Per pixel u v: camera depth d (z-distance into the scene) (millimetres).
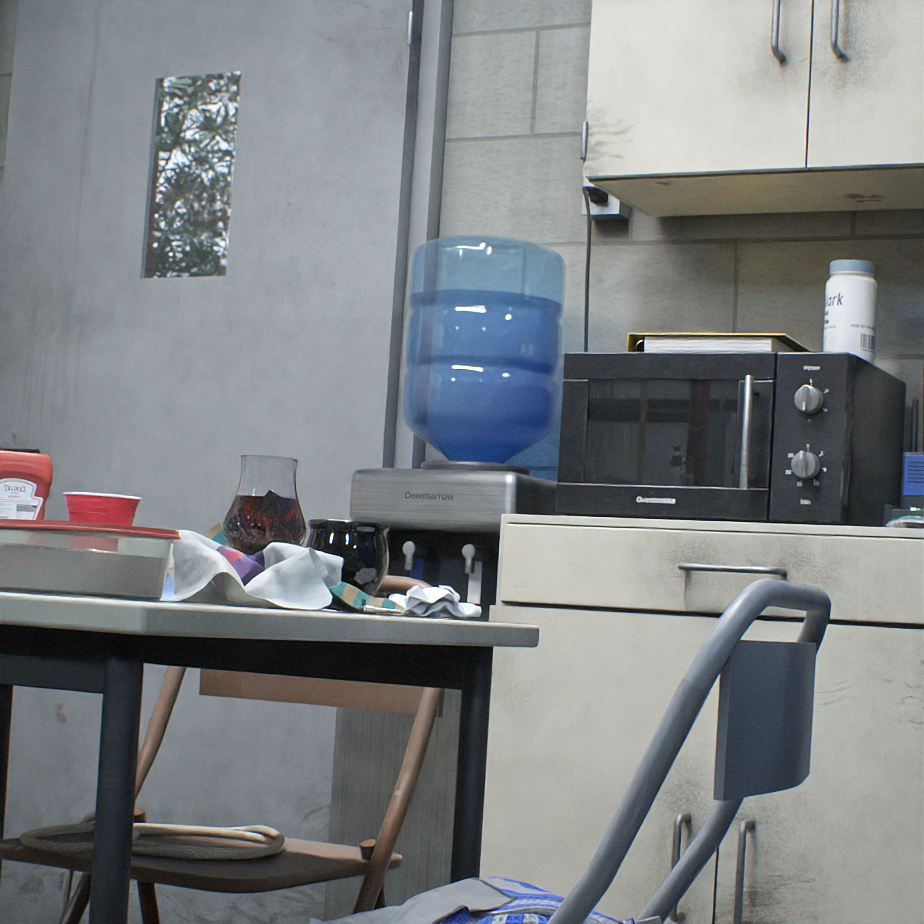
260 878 2095
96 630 1533
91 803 3823
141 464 3837
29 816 3886
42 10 4045
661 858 2798
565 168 3601
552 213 3605
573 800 2864
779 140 3076
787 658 1602
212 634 1601
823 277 3371
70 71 3998
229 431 3754
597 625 2871
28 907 3869
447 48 3713
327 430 3660
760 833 2738
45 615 1553
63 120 3995
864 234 3345
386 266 3634
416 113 3689
